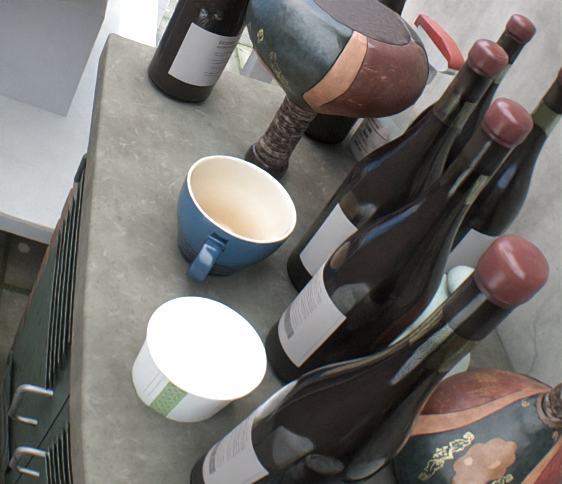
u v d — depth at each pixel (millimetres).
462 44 893
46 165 1433
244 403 431
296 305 470
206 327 450
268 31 592
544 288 590
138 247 537
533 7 776
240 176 595
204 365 443
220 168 588
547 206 638
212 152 709
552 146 666
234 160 588
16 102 1575
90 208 560
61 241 765
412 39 638
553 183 643
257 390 447
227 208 597
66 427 487
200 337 454
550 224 623
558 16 727
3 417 877
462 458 347
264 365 406
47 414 582
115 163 622
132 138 668
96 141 646
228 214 596
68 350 573
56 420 533
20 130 1493
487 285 238
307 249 563
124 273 504
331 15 593
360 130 833
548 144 673
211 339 452
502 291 233
